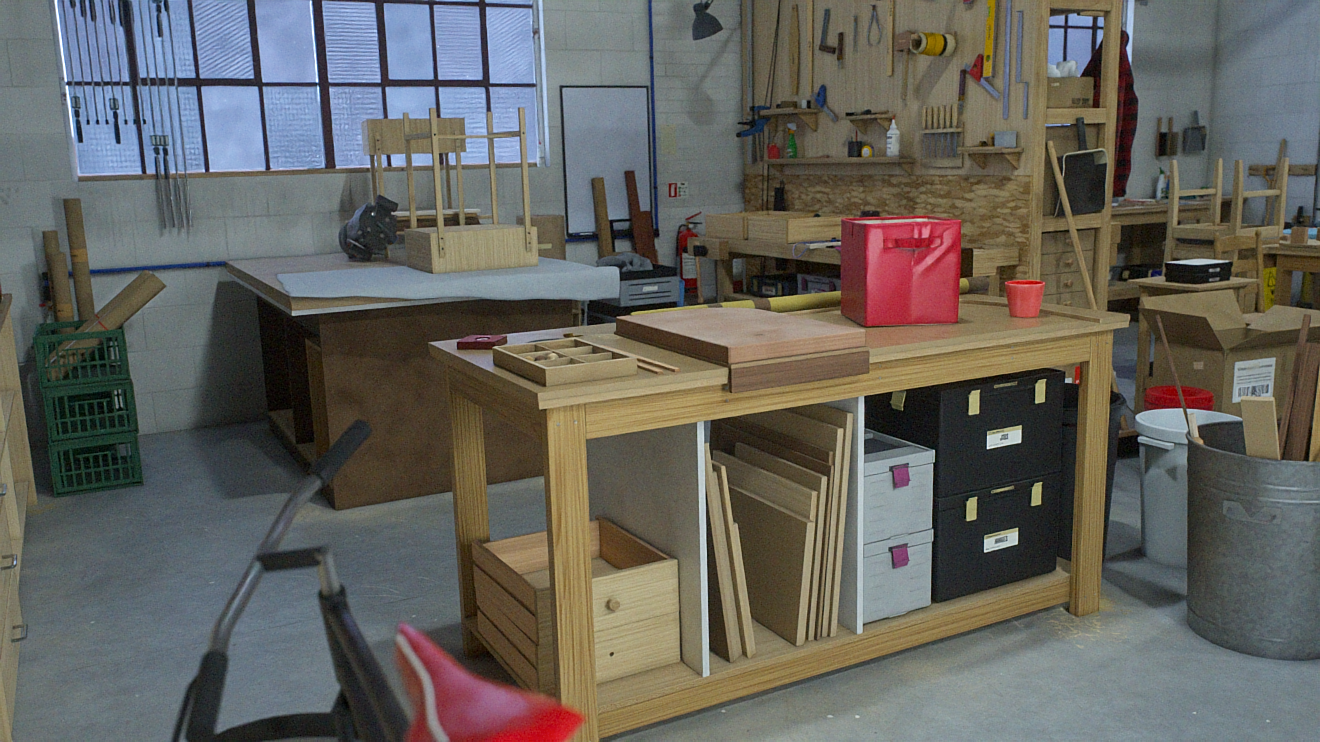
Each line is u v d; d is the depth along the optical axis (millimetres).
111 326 4870
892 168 6034
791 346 2605
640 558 2923
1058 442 3242
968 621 3129
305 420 5203
